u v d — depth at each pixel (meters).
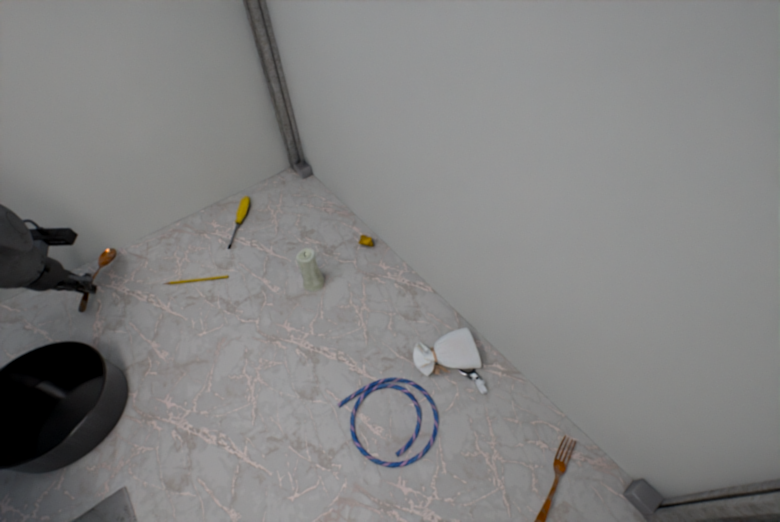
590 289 0.553
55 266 0.814
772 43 0.288
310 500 0.705
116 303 0.973
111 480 0.733
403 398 0.815
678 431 0.559
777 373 0.406
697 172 0.367
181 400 0.821
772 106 0.304
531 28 0.423
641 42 0.349
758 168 0.330
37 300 0.983
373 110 0.767
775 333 0.387
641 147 0.395
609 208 0.461
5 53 0.720
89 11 0.751
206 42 0.901
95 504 0.710
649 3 0.331
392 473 0.729
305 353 0.881
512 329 0.778
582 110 0.425
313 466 0.739
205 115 1.003
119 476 0.736
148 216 1.078
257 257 1.054
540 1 0.401
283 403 0.813
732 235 0.371
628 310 0.517
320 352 0.882
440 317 0.930
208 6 0.861
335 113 0.906
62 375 0.857
